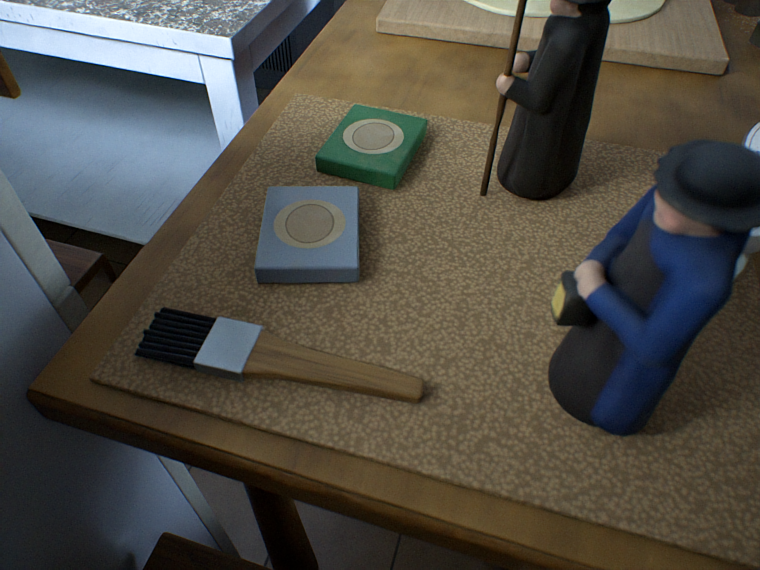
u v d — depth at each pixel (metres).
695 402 0.271
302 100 0.453
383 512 0.244
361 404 0.269
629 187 0.381
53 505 0.371
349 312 0.307
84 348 0.295
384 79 0.484
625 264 0.210
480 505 0.241
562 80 0.304
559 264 0.332
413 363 0.285
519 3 0.280
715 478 0.246
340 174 0.383
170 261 0.337
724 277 0.178
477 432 0.260
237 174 0.388
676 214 0.181
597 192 0.377
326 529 0.938
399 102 0.459
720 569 0.225
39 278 0.317
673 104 0.459
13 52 1.569
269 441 0.260
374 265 0.331
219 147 1.271
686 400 0.271
